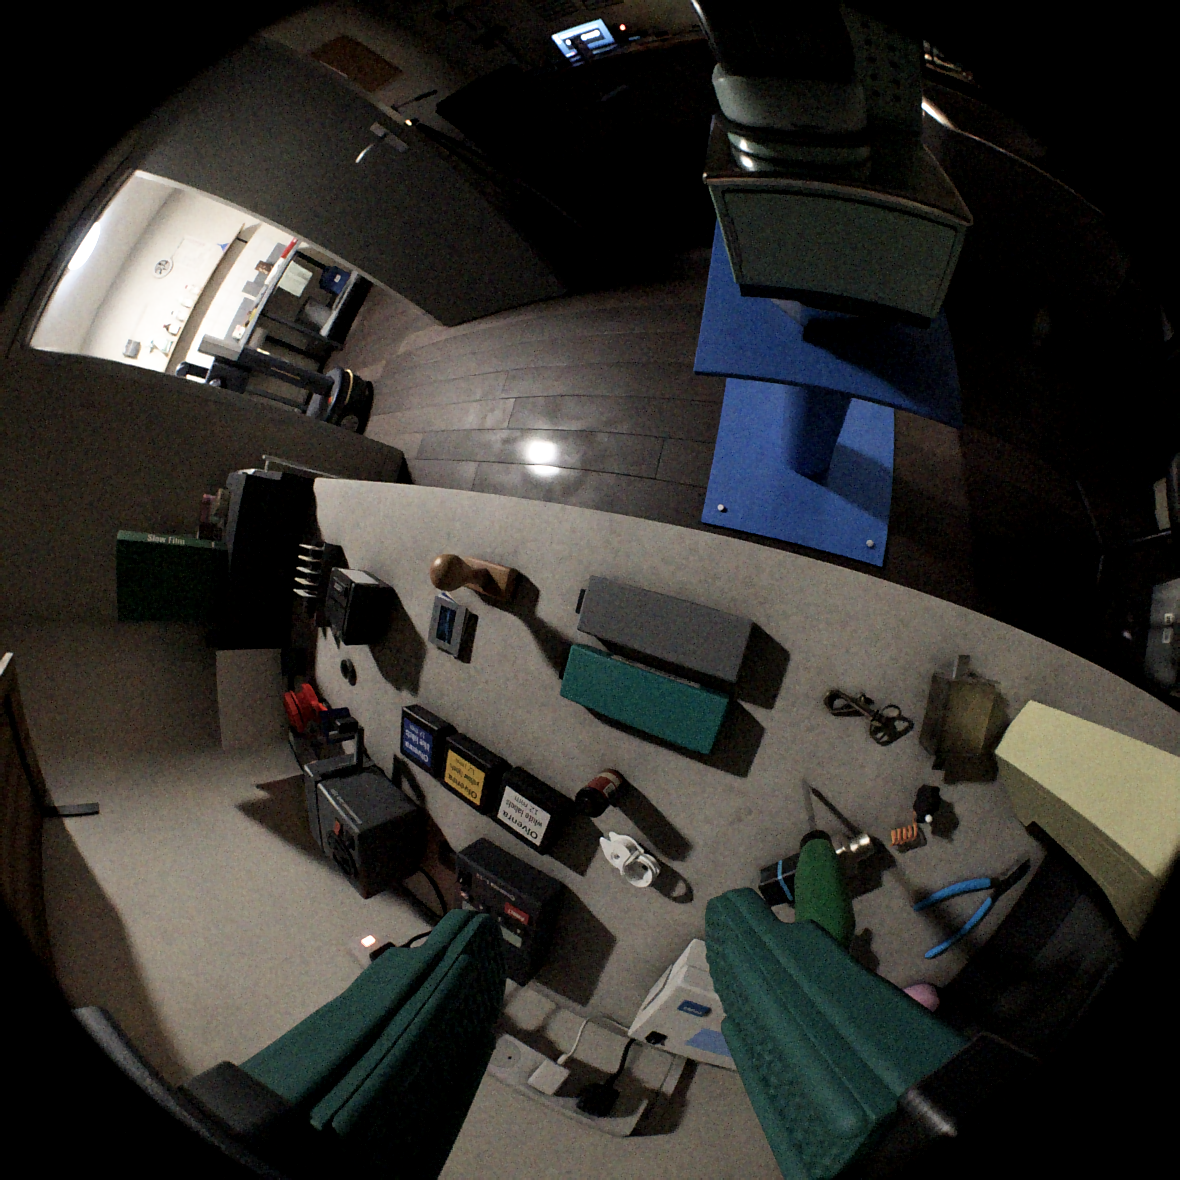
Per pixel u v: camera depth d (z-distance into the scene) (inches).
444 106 16.82
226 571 20.01
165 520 30.03
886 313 9.76
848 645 8.47
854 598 8.43
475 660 14.28
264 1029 4.35
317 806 14.13
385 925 14.22
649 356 43.25
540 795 11.75
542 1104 5.74
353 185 22.20
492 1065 7.15
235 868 12.09
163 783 13.36
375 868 13.01
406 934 14.20
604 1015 10.89
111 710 14.15
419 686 15.88
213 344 38.86
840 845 7.34
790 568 9.31
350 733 15.74
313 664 21.65
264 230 53.14
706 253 38.91
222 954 6.59
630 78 24.64
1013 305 15.53
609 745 11.60
